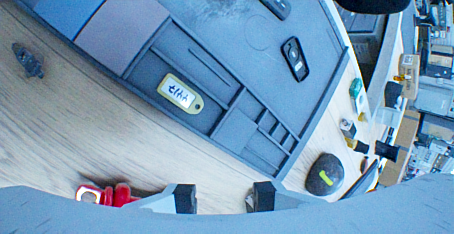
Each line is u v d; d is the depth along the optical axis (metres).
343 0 0.383
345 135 0.375
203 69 0.182
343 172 0.317
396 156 0.507
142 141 0.172
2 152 0.096
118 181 0.168
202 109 0.193
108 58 0.124
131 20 0.125
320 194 0.325
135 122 0.165
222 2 0.171
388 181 1.767
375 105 0.491
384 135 0.618
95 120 0.145
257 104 0.226
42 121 0.118
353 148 0.401
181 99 0.177
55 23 0.094
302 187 0.345
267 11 0.200
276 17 0.208
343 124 0.350
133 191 0.179
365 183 0.596
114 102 0.151
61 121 0.128
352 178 0.524
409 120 1.573
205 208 0.234
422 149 2.434
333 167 0.315
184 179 0.206
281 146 0.258
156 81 0.163
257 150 0.247
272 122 0.247
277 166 0.278
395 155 0.518
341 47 0.293
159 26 0.140
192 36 0.161
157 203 0.070
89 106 0.140
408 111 1.645
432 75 1.649
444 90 1.275
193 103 0.183
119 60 0.129
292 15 0.220
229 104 0.204
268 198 0.080
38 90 0.111
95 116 0.144
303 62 0.247
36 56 0.094
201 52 0.176
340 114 0.351
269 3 0.190
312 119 0.282
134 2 0.121
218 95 0.197
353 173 0.513
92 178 0.153
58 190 0.135
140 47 0.135
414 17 0.757
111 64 0.127
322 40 0.262
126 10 0.120
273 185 0.088
